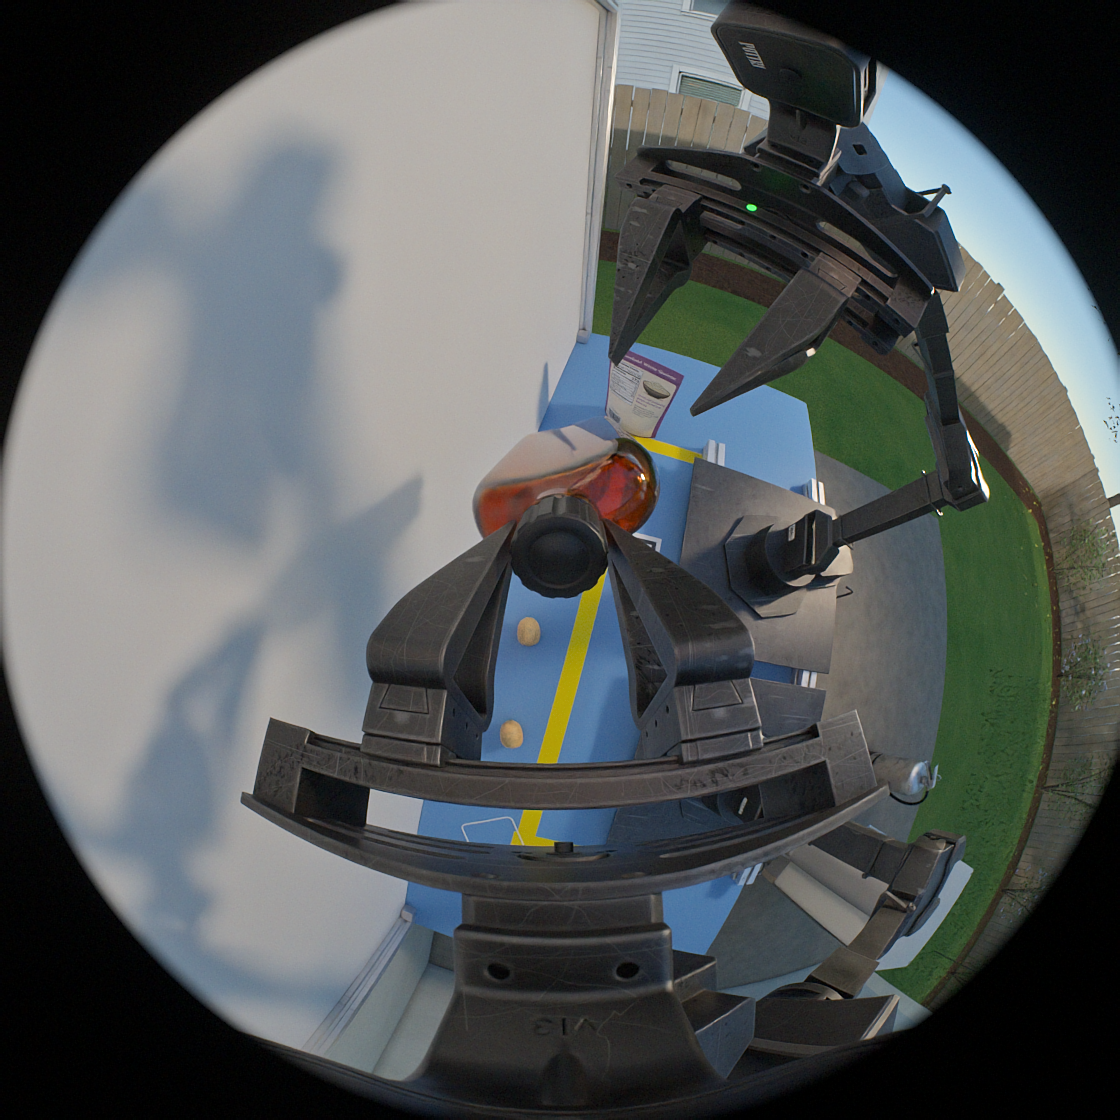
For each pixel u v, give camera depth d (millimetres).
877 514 335
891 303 65
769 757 57
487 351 357
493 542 113
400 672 65
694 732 62
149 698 62
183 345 55
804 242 74
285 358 117
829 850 211
